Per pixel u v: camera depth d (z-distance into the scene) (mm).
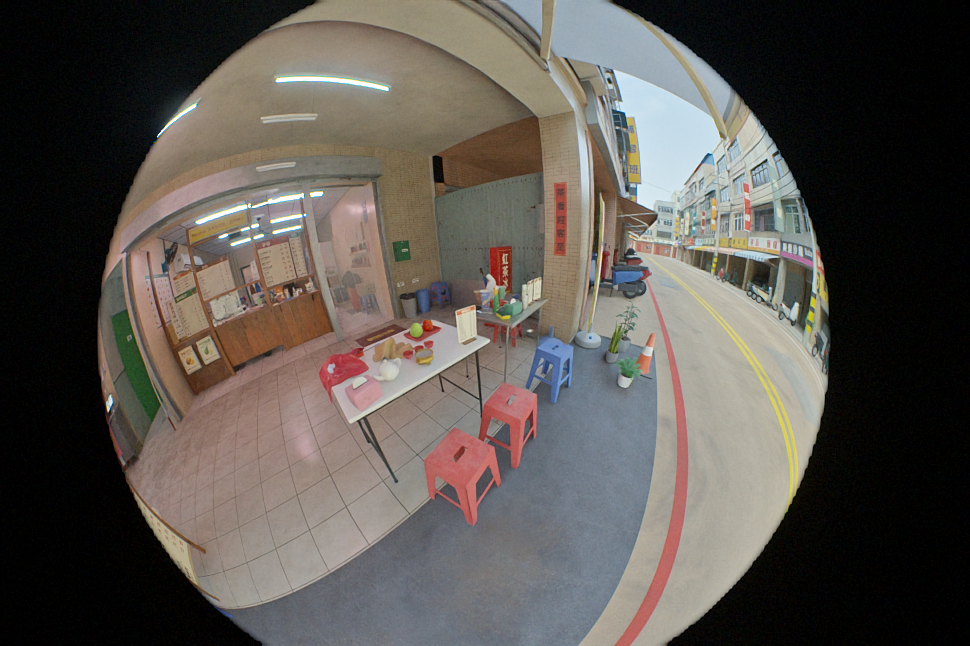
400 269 3702
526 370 2111
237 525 554
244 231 3565
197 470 742
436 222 3963
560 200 1904
